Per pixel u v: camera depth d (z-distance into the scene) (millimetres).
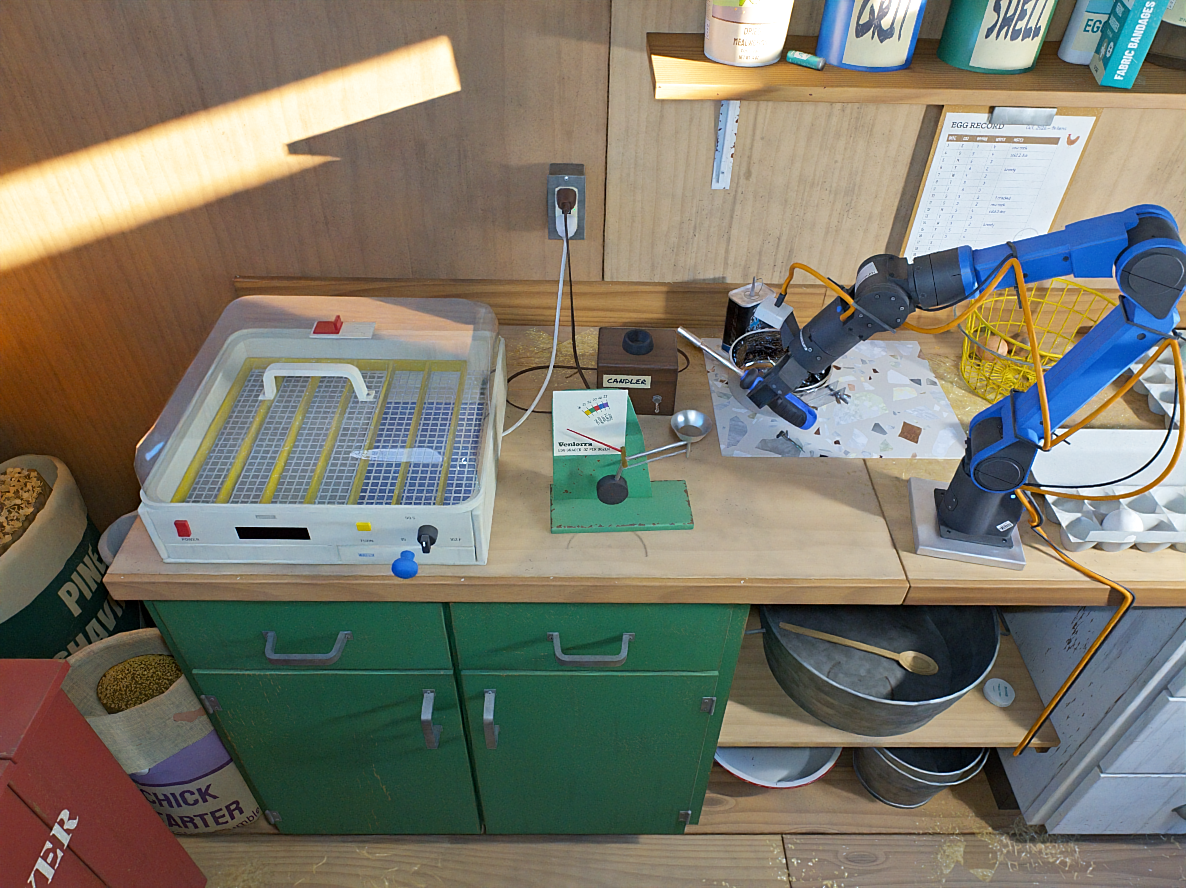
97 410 1571
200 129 1214
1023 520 1111
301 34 1129
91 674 1445
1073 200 1303
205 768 1477
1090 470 1174
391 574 1018
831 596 1035
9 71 1157
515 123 1213
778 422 1248
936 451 1207
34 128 1211
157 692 1378
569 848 1622
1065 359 920
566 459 1054
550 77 1170
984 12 993
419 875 1578
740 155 1249
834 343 958
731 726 1481
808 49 1086
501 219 1315
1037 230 1304
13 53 1142
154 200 1288
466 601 1035
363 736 1297
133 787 1259
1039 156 1225
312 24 1120
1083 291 1400
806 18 1121
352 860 1596
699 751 1339
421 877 1576
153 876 1322
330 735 1294
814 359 984
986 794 1723
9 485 1483
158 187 1274
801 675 1423
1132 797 1466
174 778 1462
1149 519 1081
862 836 1653
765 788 1722
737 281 1395
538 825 1520
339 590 1018
